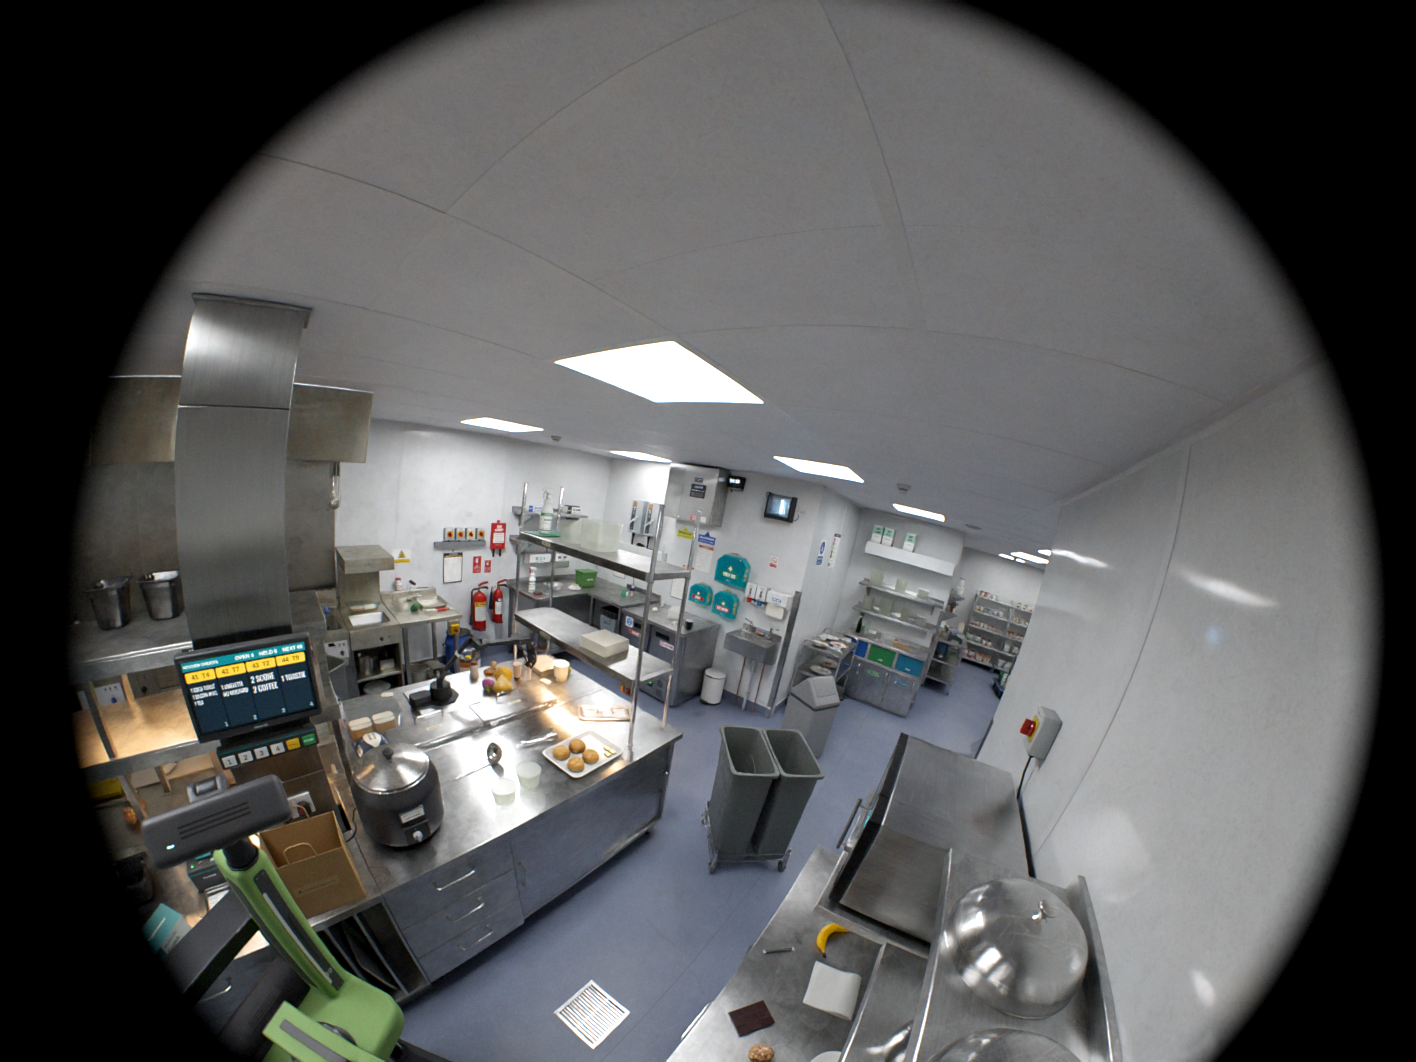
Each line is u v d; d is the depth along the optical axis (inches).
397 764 42.02
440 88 5.57
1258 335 6.69
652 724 90.80
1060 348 18.08
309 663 31.53
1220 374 10.85
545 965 57.37
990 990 12.92
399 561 127.65
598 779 68.58
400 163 9.08
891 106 6.91
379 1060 12.81
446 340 36.48
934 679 247.72
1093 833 20.88
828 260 18.11
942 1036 11.42
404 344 36.45
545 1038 43.70
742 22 4.48
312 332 27.44
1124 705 23.32
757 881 90.02
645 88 7.47
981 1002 12.88
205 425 17.48
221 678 22.66
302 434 53.02
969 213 10.99
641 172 12.51
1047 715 36.29
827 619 212.67
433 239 16.44
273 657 27.69
